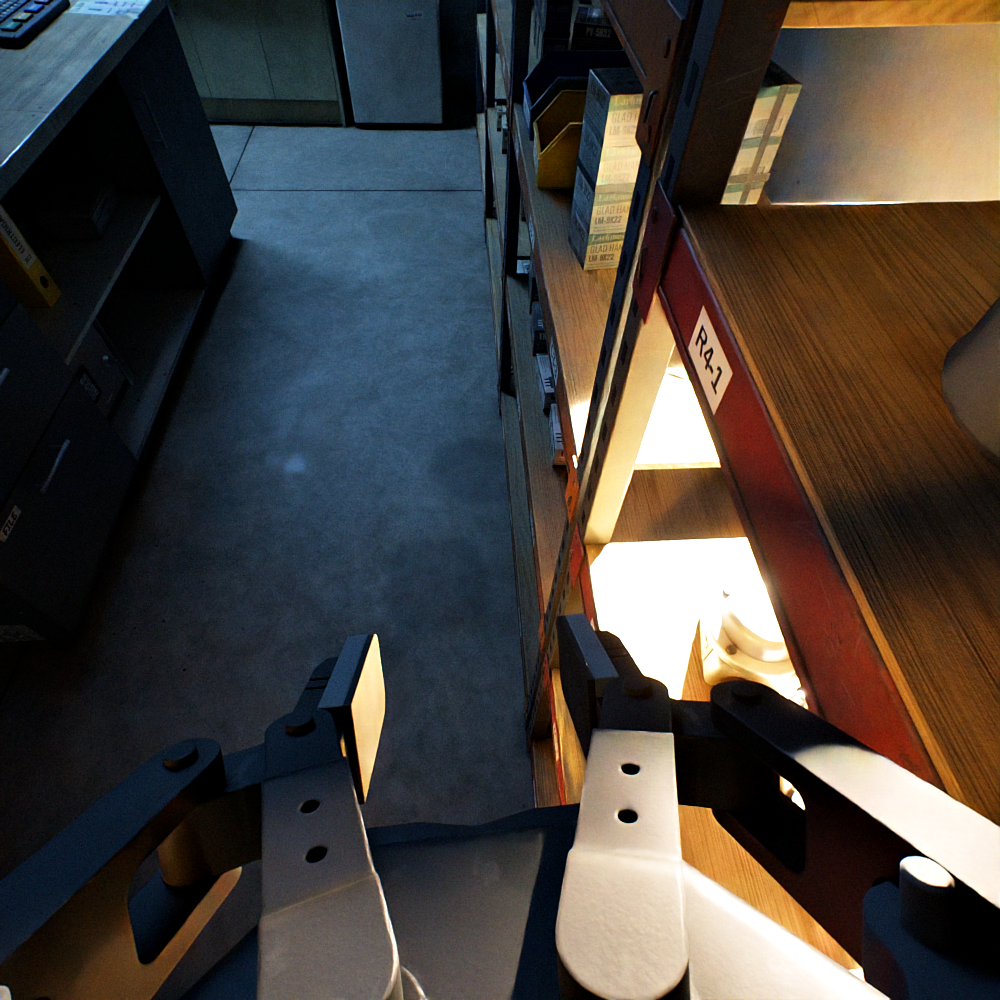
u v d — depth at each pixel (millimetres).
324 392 2329
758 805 103
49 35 1880
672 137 380
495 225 2853
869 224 377
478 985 60
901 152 873
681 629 658
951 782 180
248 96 3587
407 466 2119
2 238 1597
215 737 1548
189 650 1686
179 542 1898
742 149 888
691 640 651
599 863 63
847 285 336
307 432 2200
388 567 1871
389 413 2272
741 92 338
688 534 1240
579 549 727
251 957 65
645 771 80
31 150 1491
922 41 837
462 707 1617
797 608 255
